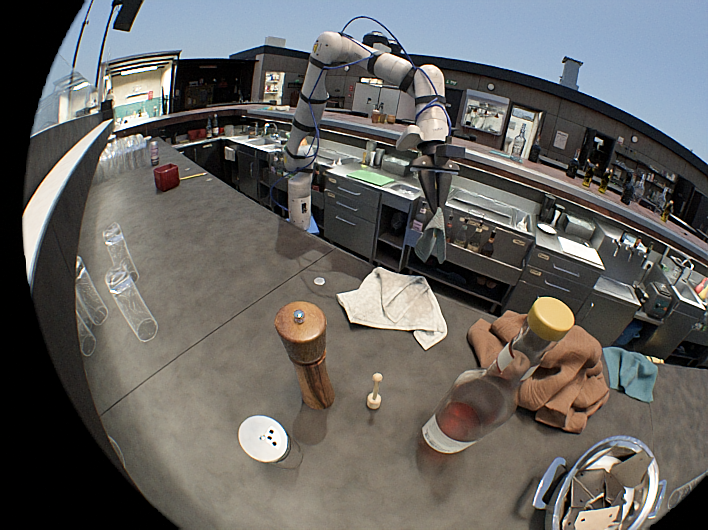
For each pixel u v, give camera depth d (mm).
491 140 6415
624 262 1287
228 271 480
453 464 226
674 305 964
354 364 373
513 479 192
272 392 277
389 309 488
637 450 135
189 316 328
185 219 596
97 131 374
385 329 462
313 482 164
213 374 255
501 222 1504
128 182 664
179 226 554
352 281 571
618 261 1308
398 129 1974
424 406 320
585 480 143
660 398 254
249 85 6258
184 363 239
